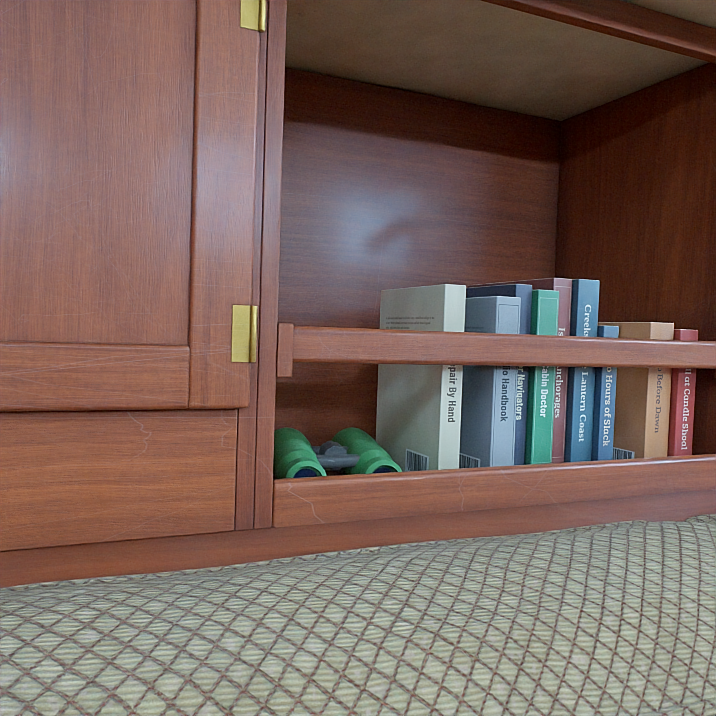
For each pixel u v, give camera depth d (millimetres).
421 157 1004
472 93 998
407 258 1003
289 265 931
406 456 765
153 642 269
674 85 901
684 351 775
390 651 290
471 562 358
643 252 944
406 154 994
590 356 720
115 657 260
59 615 276
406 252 1002
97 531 526
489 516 645
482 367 723
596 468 725
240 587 310
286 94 918
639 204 952
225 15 529
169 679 256
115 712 242
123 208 511
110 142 505
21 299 486
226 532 567
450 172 1025
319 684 271
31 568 469
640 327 824
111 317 511
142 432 536
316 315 951
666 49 751
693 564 388
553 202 1104
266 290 570
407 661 289
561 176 1099
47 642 260
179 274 529
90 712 240
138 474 536
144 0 509
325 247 951
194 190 527
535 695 299
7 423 497
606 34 791
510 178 1068
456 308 701
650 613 347
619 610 342
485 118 1045
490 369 710
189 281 533
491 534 587
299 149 929
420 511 642
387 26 790
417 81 958
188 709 250
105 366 507
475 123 1038
